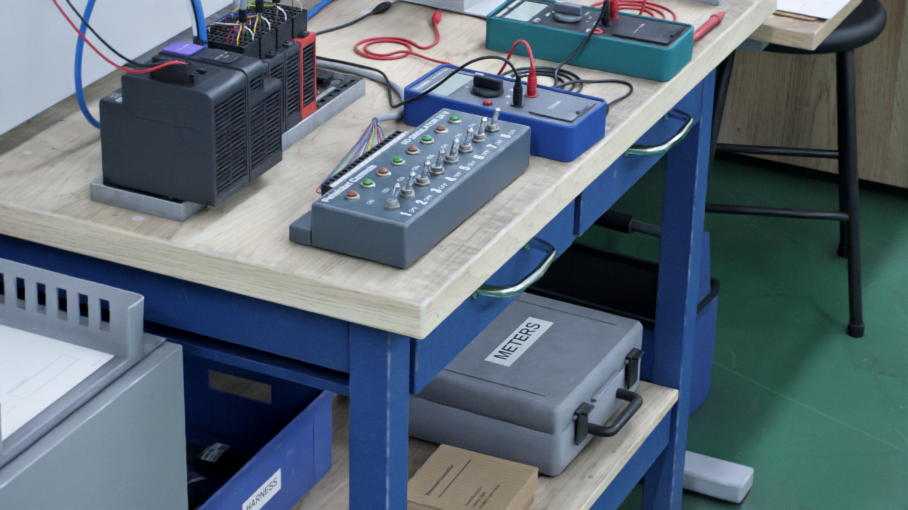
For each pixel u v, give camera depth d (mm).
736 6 2707
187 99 2075
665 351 2970
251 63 2129
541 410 2735
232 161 2125
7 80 2220
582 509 2717
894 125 4080
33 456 1934
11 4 2199
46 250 2241
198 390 2825
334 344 2124
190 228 2115
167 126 2098
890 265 3894
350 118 2366
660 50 2463
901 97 4053
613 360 2856
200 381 2818
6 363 2064
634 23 2529
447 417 2806
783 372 3539
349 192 2066
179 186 2120
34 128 2323
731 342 3626
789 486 3234
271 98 2169
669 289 2930
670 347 2964
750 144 4225
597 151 2314
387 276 2033
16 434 1955
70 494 1993
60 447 1960
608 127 2359
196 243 2086
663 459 3039
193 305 2183
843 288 3810
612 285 3479
